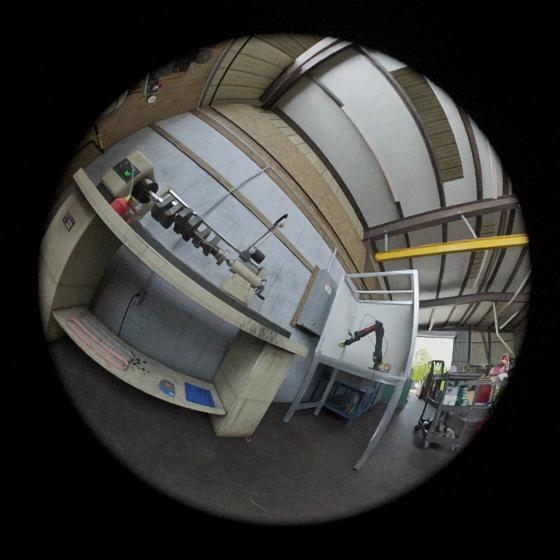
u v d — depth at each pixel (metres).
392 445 0.467
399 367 0.990
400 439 0.535
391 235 3.017
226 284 0.665
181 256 0.855
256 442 0.495
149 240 0.424
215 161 0.986
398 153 1.660
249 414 0.560
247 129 1.185
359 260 2.817
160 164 0.645
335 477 0.225
